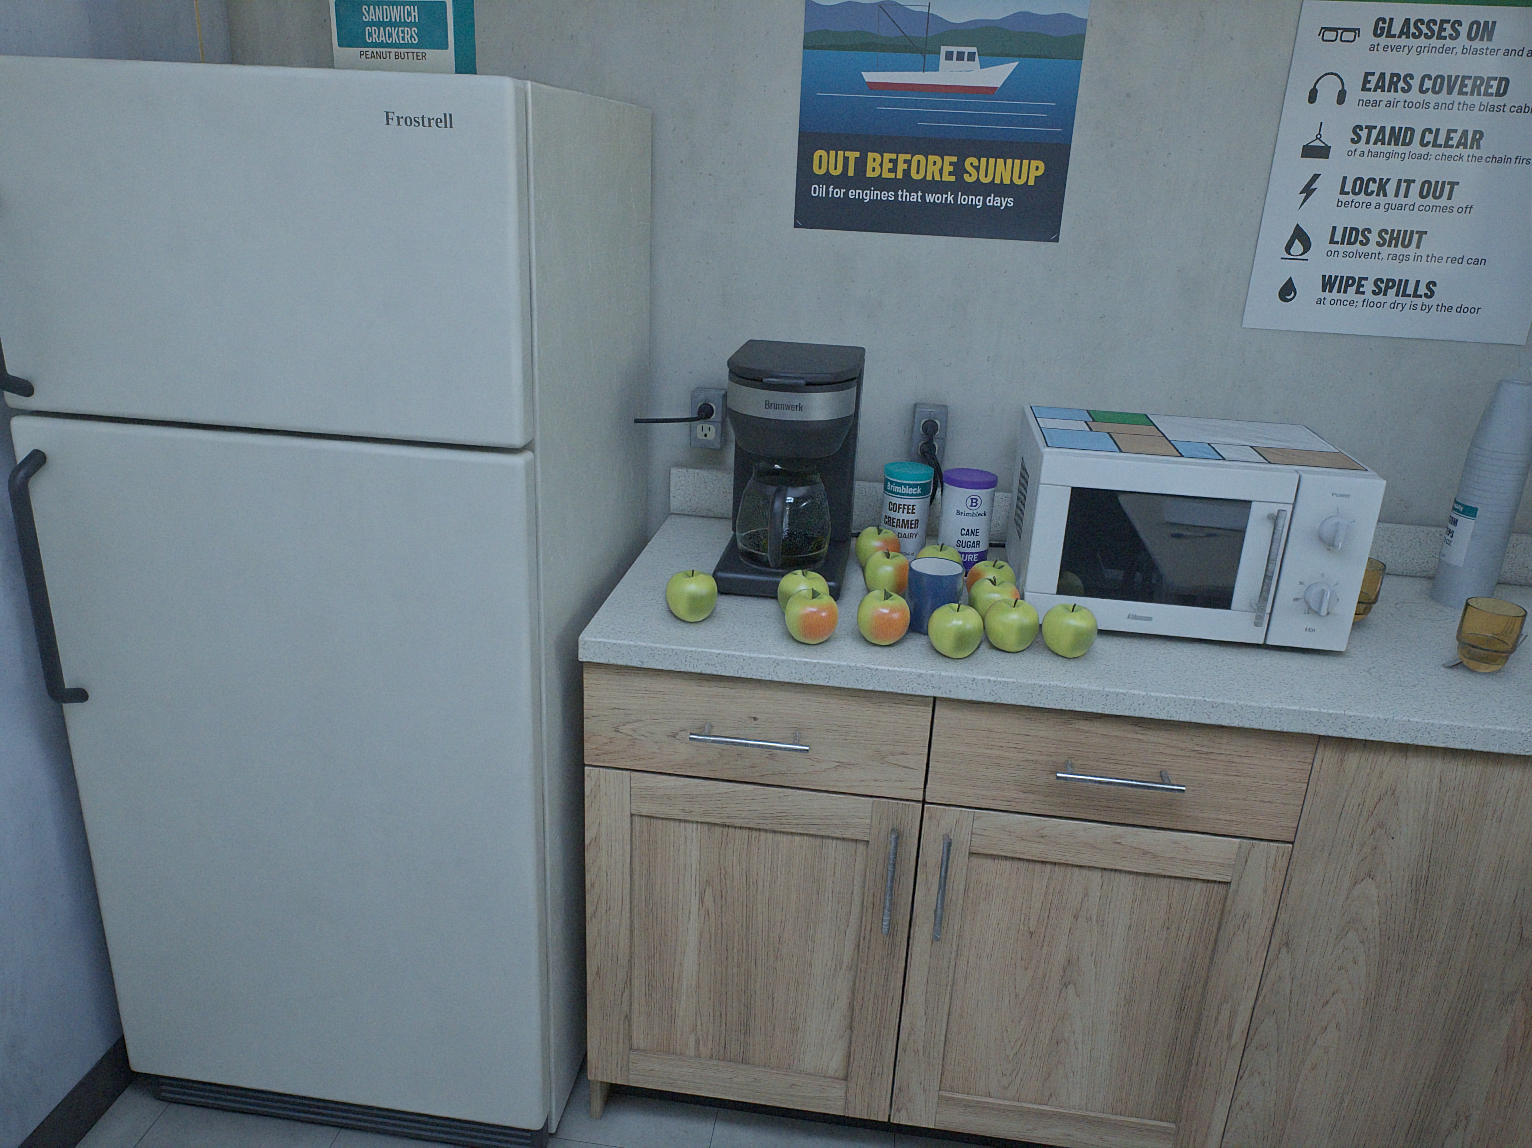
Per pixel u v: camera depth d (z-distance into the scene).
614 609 1.659
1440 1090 1.643
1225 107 1.786
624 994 1.781
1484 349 1.854
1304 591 1.578
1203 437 1.704
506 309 1.322
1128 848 1.577
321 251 1.329
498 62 1.908
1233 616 1.603
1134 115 1.807
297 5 1.920
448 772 1.550
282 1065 1.777
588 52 1.884
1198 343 1.910
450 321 1.336
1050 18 1.775
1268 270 1.854
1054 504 1.583
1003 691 1.500
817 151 1.887
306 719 1.552
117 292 1.380
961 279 1.926
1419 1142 1.678
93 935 1.806
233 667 1.540
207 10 1.884
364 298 1.341
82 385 1.428
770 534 1.646
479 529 1.422
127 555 1.503
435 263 1.315
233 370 1.394
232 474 1.442
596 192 1.595
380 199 1.299
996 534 2.048
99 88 1.299
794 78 1.855
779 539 1.647
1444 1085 1.640
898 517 1.886
